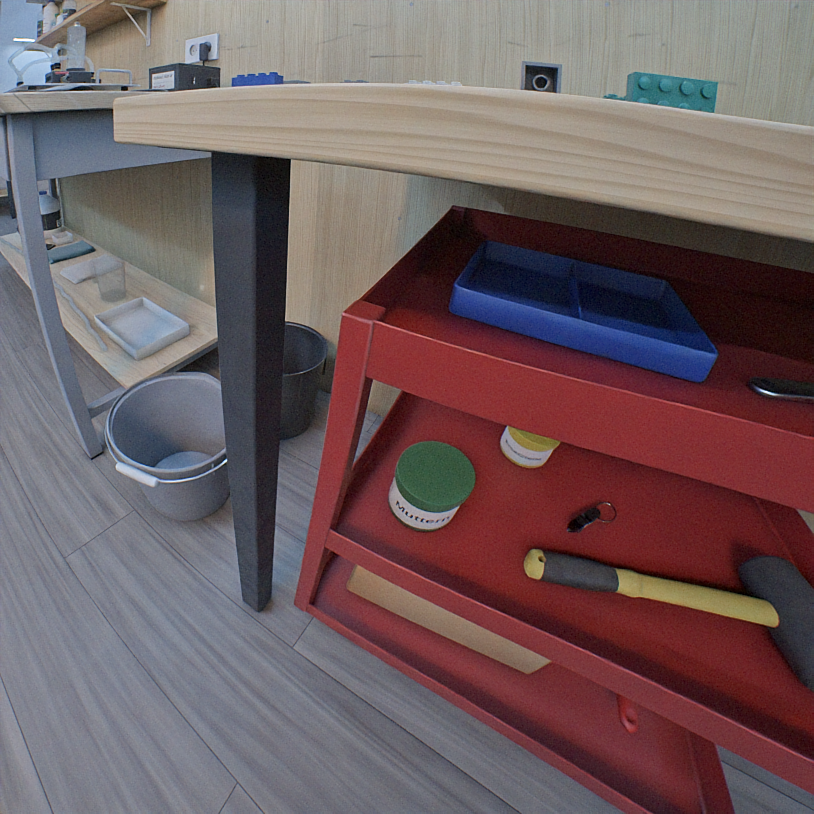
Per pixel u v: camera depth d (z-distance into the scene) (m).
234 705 0.277
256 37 0.964
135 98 0.197
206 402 0.775
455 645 0.298
